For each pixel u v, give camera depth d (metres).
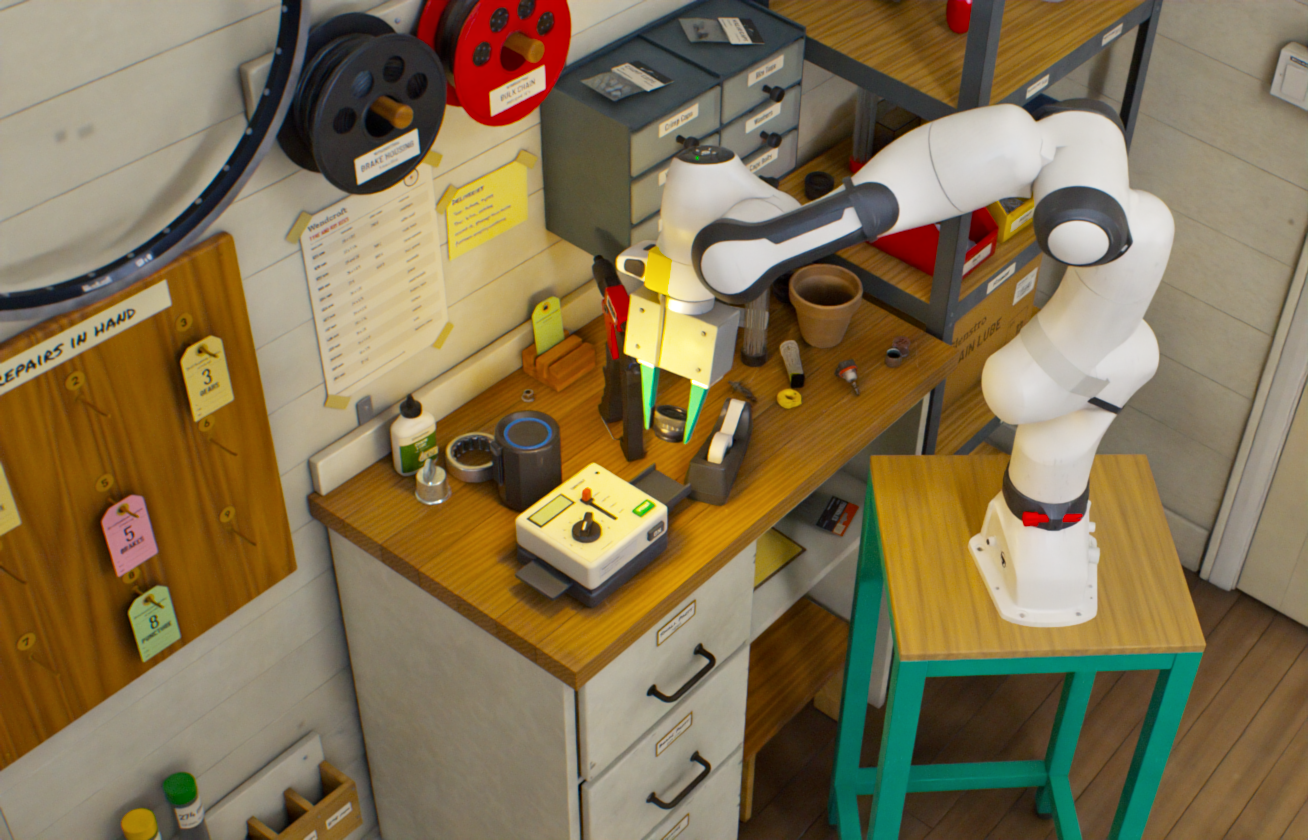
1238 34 3.063
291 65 1.863
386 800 2.808
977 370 3.253
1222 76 3.126
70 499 1.996
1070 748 3.133
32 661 2.063
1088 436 2.323
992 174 1.956
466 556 2.331
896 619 2.374
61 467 1.963
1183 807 3.349
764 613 2.805
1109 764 3.396
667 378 2.646
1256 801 3.386
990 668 2.387
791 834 3.168
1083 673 2.989
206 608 2.277
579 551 2.249
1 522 1.899
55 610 2.056
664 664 2.465
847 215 1.972
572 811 2.478
